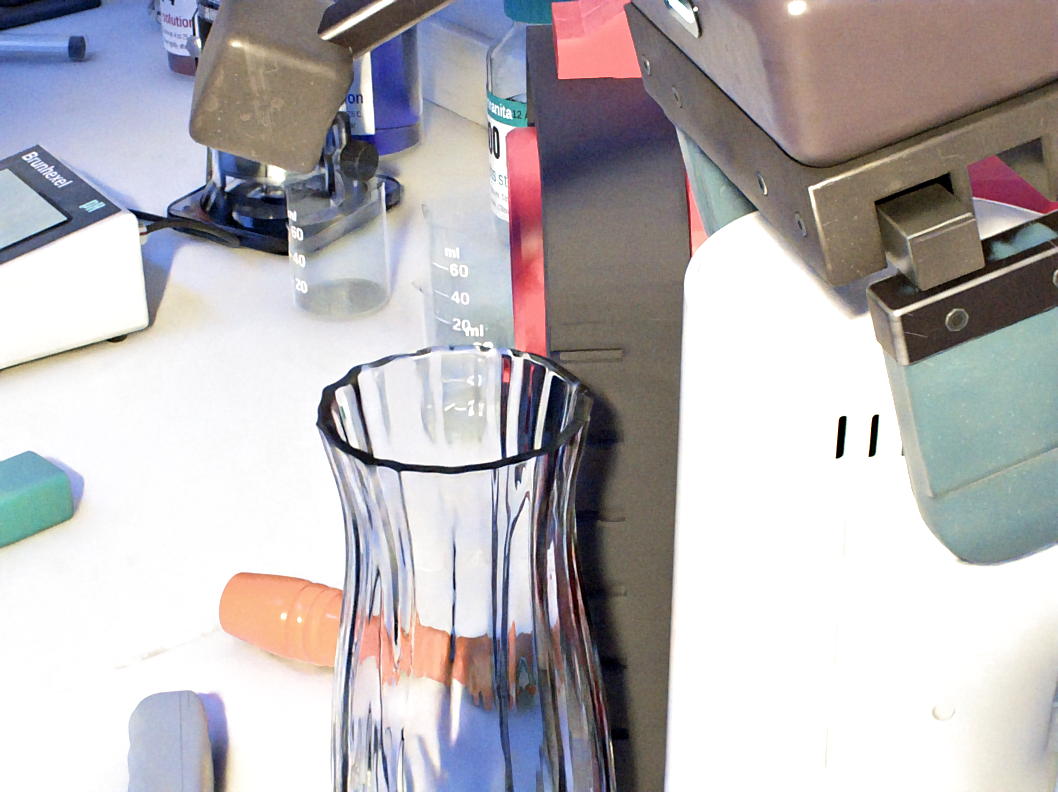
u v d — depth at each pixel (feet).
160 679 2.742
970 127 1.242
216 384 3.432
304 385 3.420
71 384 3.446
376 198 3.638
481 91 4.321
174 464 3.216
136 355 3.528
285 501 3.115
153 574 2.956
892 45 1.203
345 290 3.692
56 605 2.894
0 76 4.724
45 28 5.000
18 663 2.778
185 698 2.555
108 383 3.446
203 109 1.313
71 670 2.762
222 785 2.552
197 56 3.909
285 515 3.081
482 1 4.311
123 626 2.847
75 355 3.535
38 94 4.613
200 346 3.549
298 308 3.636
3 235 3.493
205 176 4.178
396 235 3.908
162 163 4.244
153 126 4.421
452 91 4.404
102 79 4.679
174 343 3.561
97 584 2.937
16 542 3.036
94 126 4.434
